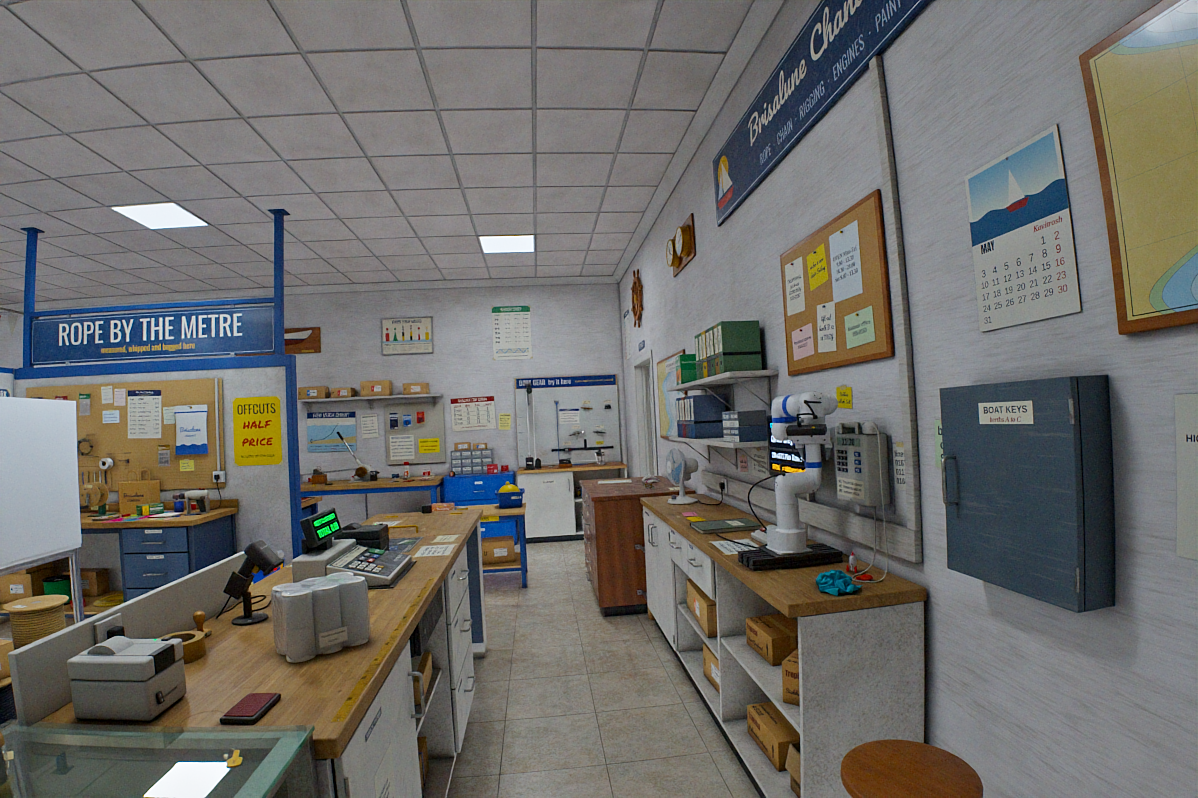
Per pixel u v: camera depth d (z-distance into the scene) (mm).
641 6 2483
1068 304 1141
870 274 1874
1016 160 1248
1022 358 1283
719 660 2386
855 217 1941
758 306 2901
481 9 2447
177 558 3786
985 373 1405
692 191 3960
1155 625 952
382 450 7130
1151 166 911
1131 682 995
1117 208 991
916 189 1630
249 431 4483
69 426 3162
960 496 1376
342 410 7097
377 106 3176
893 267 1731
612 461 7384
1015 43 1210
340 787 960
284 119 3215
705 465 3971
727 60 2890
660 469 5468
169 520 3801
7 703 2127
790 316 2503
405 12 2435
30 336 4338
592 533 4383
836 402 1823
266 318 4562
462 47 2720
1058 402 1079
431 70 2878
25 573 3832
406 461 7131
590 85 3109
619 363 7479
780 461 2452
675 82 3112
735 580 2400
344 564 1942
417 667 2008
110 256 5284
